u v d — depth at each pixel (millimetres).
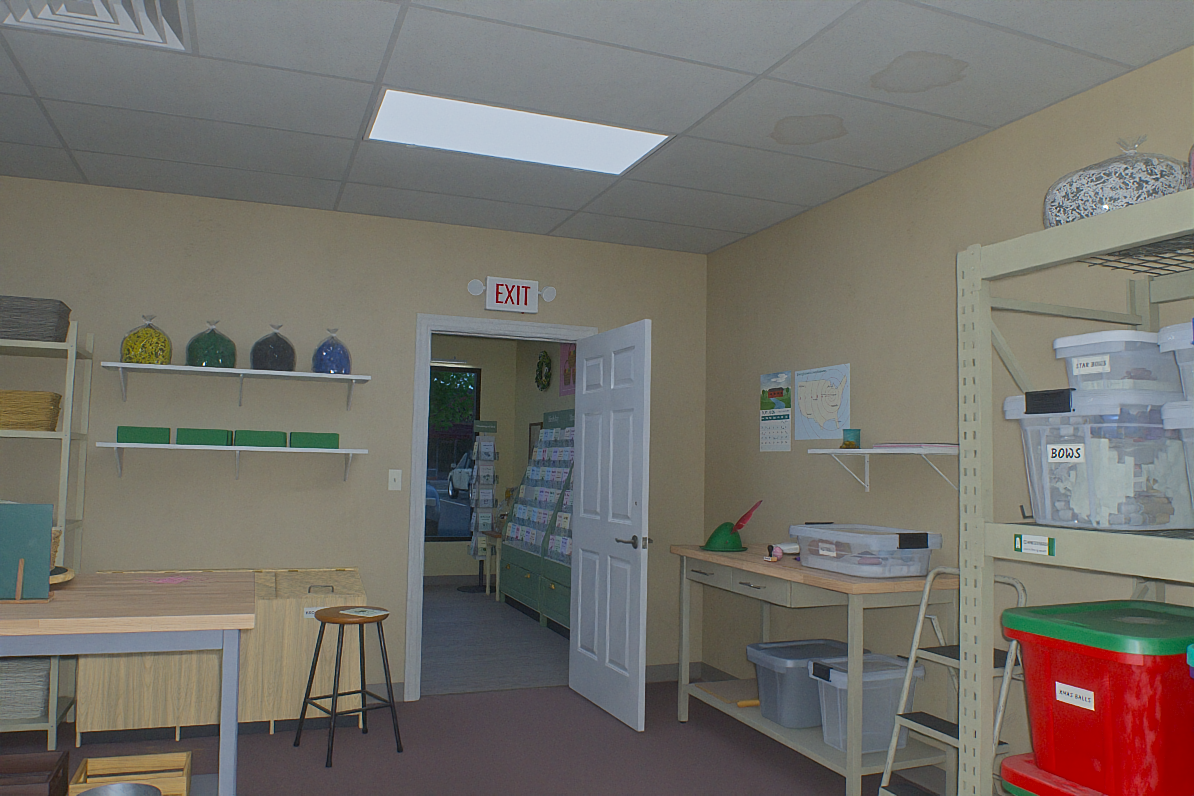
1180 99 2680
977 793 2313
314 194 4475
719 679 5189
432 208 4699
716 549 4263
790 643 4015
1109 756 2020
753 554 4152
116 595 2513
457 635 6545
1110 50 2714
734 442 5175
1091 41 2662
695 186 4235
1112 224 2023
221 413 4493
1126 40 2644
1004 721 3217
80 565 4193
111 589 2618
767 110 3295
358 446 4738
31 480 4152
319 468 4656
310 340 4681
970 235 3505
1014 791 2199
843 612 4147
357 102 3294
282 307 4638
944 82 3000
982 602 2346
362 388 4765
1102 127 2946
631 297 5393
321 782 3490
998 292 3356
